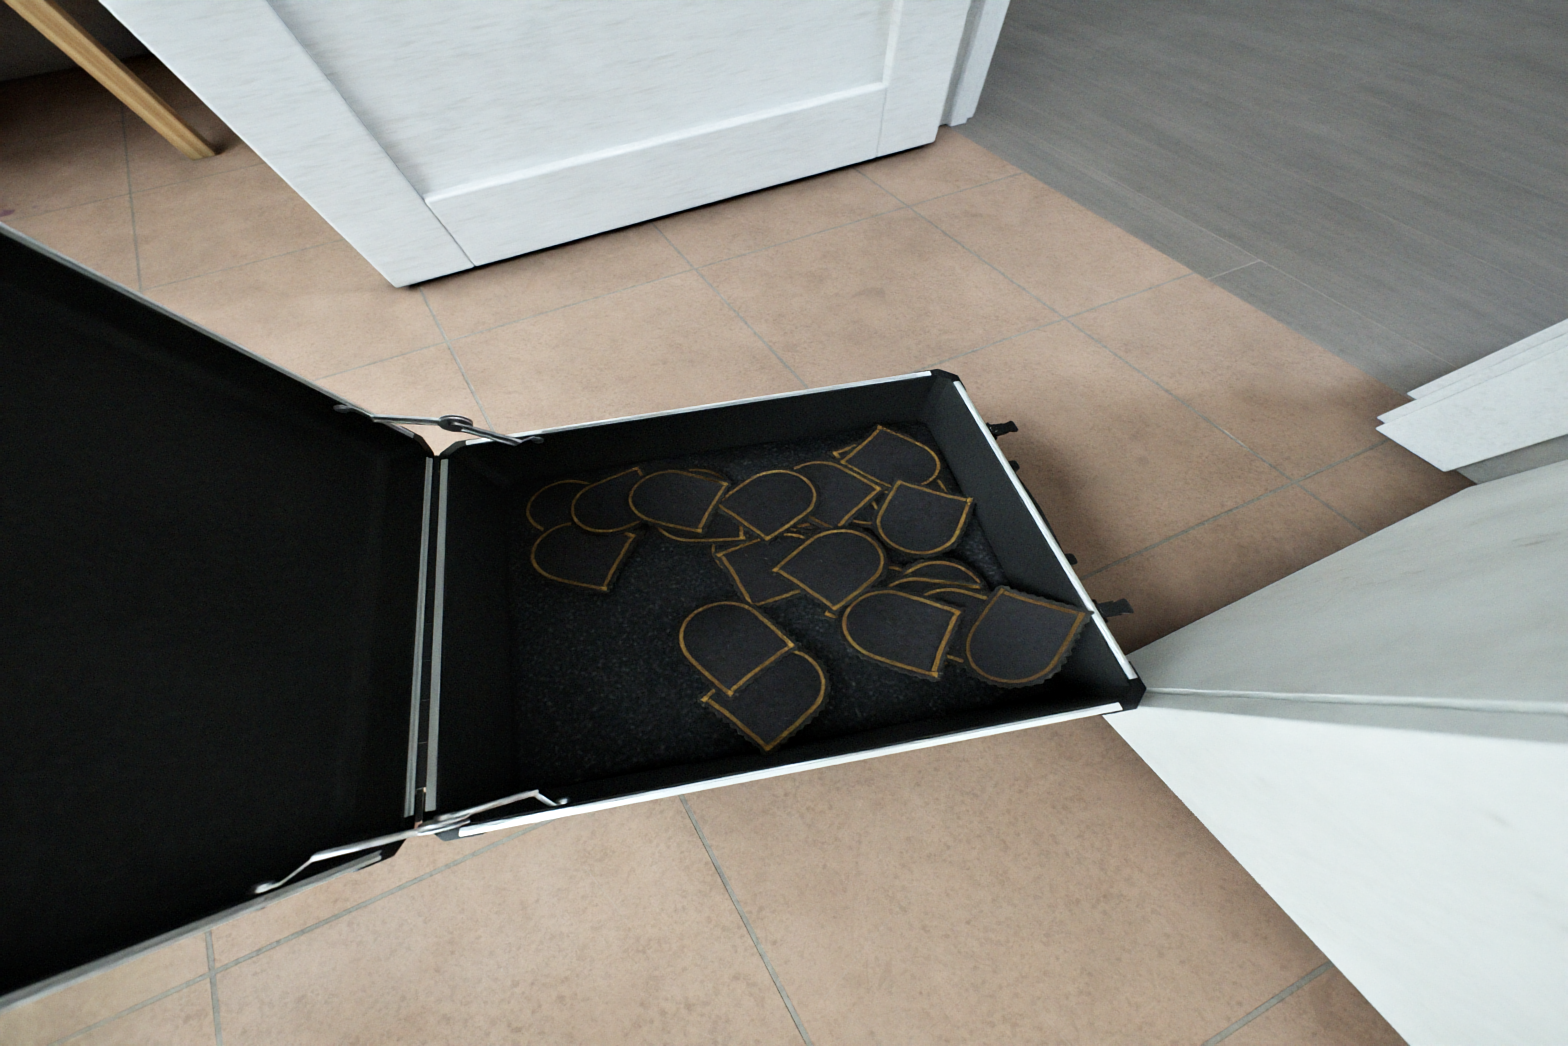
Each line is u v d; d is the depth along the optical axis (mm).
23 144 811
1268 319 550
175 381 241
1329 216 629
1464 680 162
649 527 396
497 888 330
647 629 359
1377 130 716
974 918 316
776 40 538
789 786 353
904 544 373
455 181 538
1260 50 837
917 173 699
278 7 386
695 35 506
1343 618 264
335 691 264
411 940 319
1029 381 518
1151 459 470
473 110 490
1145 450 475
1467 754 142
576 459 404
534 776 318
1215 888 319
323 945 319
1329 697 192
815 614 358
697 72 536
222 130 813
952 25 585
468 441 360
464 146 513
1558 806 130
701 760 315
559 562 377
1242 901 316
